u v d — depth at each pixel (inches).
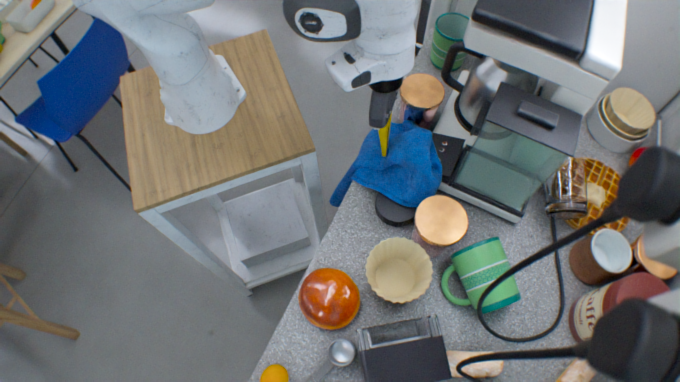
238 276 54.75
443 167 28.21
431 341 20.79
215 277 63.50
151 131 32.29
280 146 31.17
